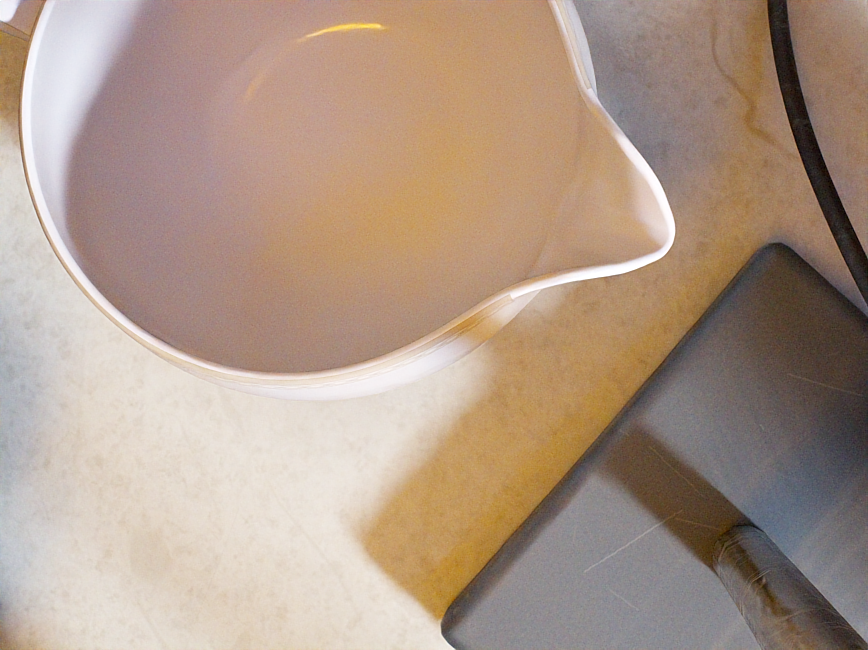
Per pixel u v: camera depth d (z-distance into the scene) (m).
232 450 0.285
